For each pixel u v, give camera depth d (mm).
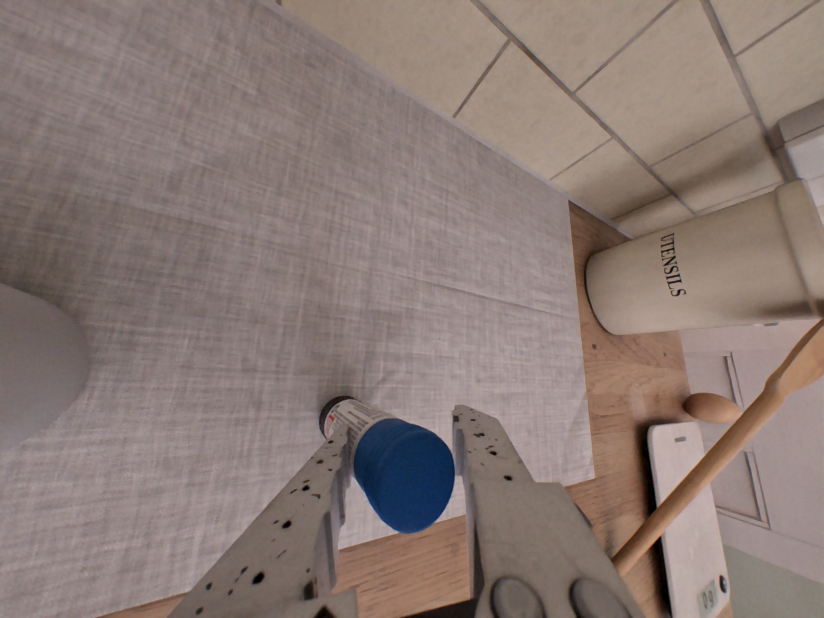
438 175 224
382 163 196
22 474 92
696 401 388
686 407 398
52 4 119
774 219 200
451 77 209
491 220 249
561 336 273
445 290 205
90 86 120
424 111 229
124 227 118
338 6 172
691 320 255
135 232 119
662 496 287
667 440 318
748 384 931
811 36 174
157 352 116
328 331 154
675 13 166
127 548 101
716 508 943
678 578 273
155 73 134
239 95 153
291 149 163
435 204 216
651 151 266
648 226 392
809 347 192
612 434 291
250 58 160
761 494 866
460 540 175
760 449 883
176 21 143
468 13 172
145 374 113
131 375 110
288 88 169
